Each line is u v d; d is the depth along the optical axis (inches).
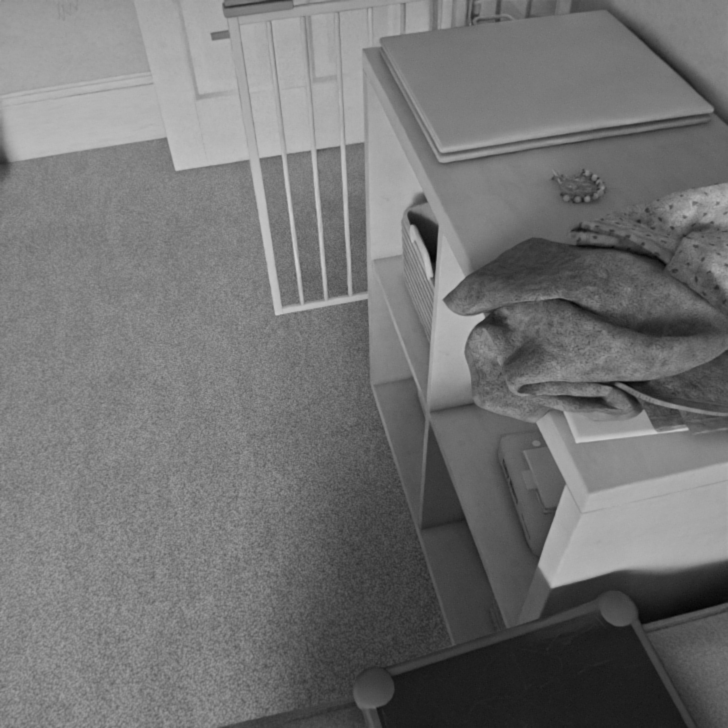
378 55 40.79
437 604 50.82
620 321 23.16
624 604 25.65
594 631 25.09
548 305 24.01
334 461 58.99
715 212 28.16
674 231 28.53
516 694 23.82
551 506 35.40
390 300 49.02
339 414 62.16
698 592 31.08
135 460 59.84
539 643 24.90
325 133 87.42
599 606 25.67
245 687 47.59
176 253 77.27
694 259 26.52
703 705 23.86
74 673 48.52
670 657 24.99
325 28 78.26
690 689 24.23
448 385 41.07
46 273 75.91
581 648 24.72
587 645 24.78
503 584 35.49
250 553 53.91
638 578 28.07
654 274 23.73
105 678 48.25
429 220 47.76
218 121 83.33
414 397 61.58
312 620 50.40
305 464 58.91
